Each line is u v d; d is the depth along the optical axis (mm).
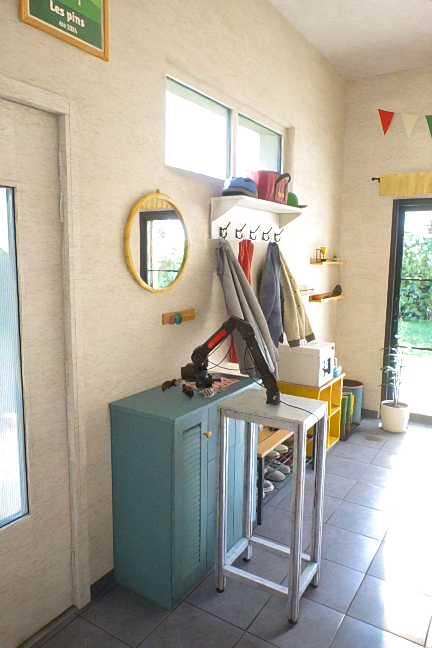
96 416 2152
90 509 2170
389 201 4497
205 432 2221
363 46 3830
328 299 4323
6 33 1632
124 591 2275
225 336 2120
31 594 1965
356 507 3067
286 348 3691
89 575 2183
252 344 2116
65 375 2011
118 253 2181
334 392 4097
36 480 1938
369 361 4770
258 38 3084
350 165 4654
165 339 2531
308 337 3502
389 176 4388
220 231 2852
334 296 4620
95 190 2032
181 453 2079
